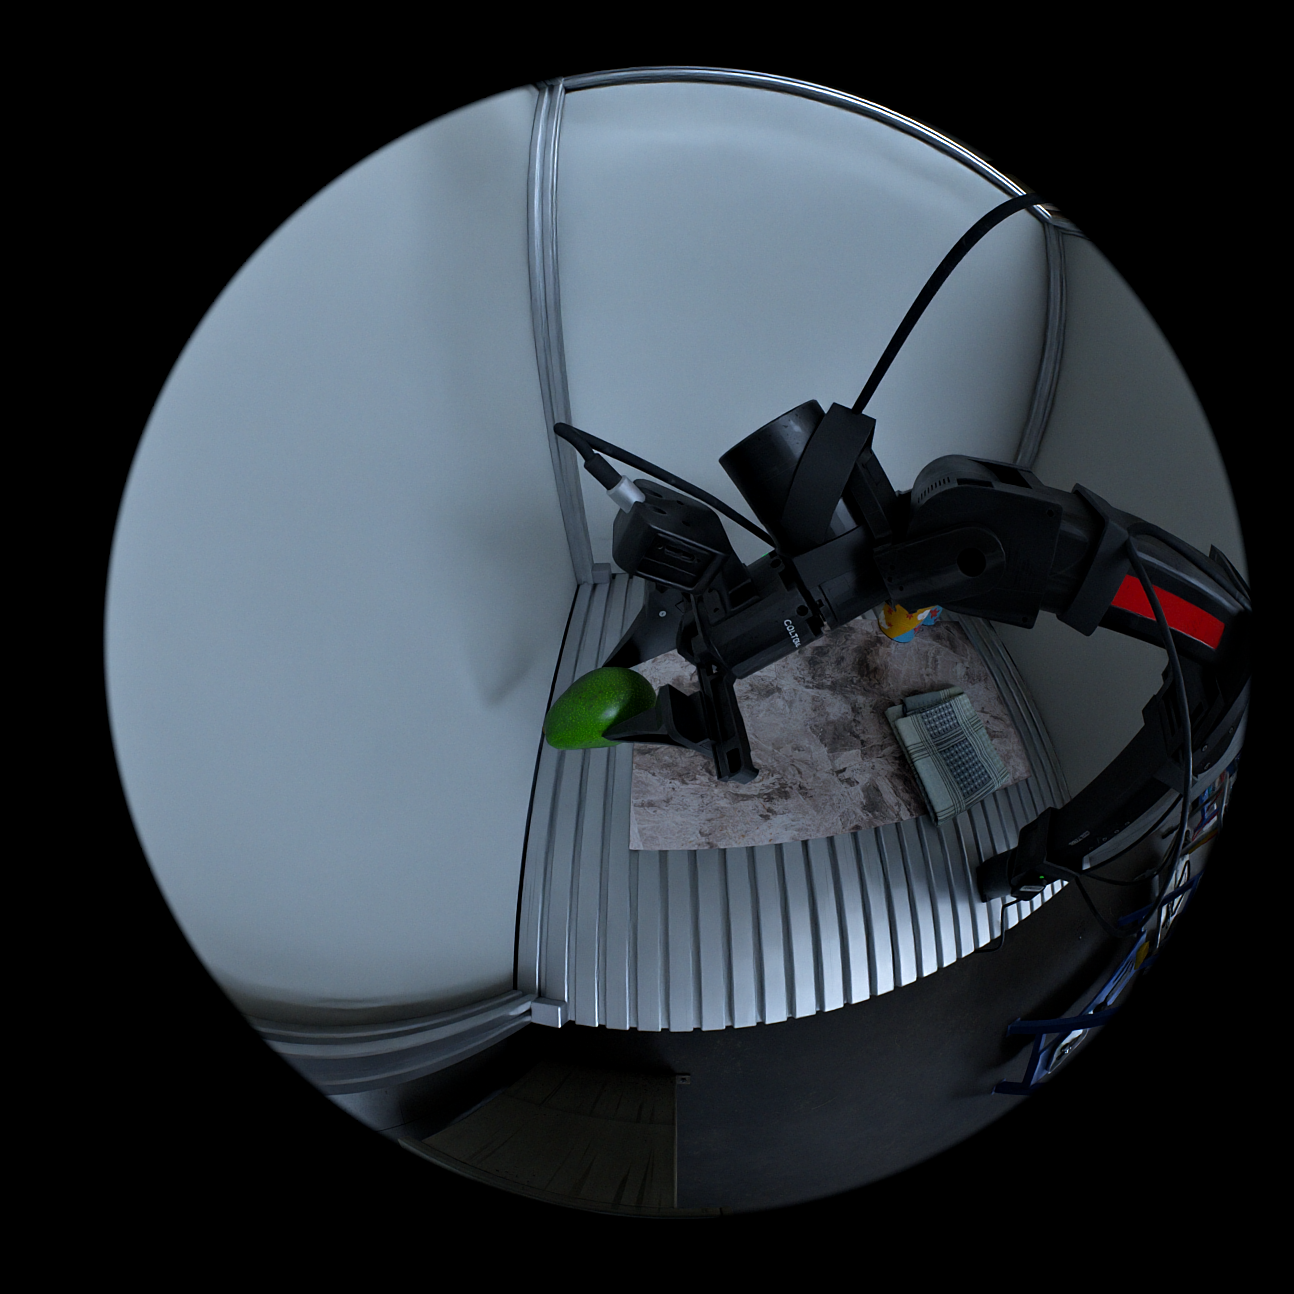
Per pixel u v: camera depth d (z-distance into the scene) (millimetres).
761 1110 355
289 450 74
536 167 107
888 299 270
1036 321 186
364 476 132
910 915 266
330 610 120
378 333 99
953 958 212
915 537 125
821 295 288
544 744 423
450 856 202
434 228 80
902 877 299
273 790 71
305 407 74
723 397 415
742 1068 501
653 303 312
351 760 128
